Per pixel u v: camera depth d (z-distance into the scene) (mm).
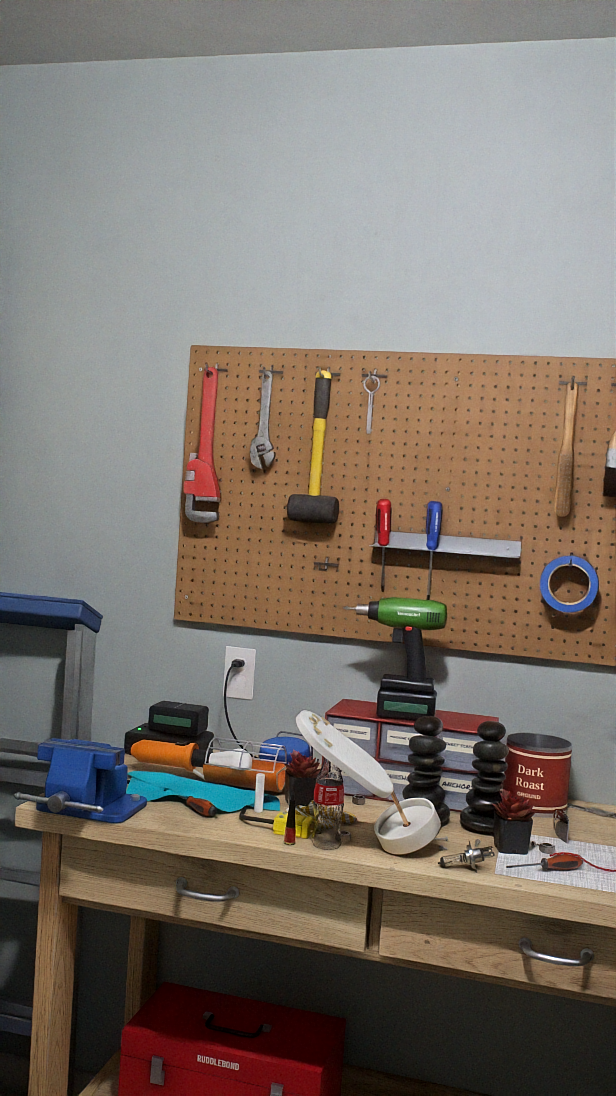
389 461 2179
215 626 2321
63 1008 1933
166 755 2064
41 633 2437
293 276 2245
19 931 2481
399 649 2212
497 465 2120
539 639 2134
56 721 2435
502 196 2122
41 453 2421
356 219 2204
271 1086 1915
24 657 2451
